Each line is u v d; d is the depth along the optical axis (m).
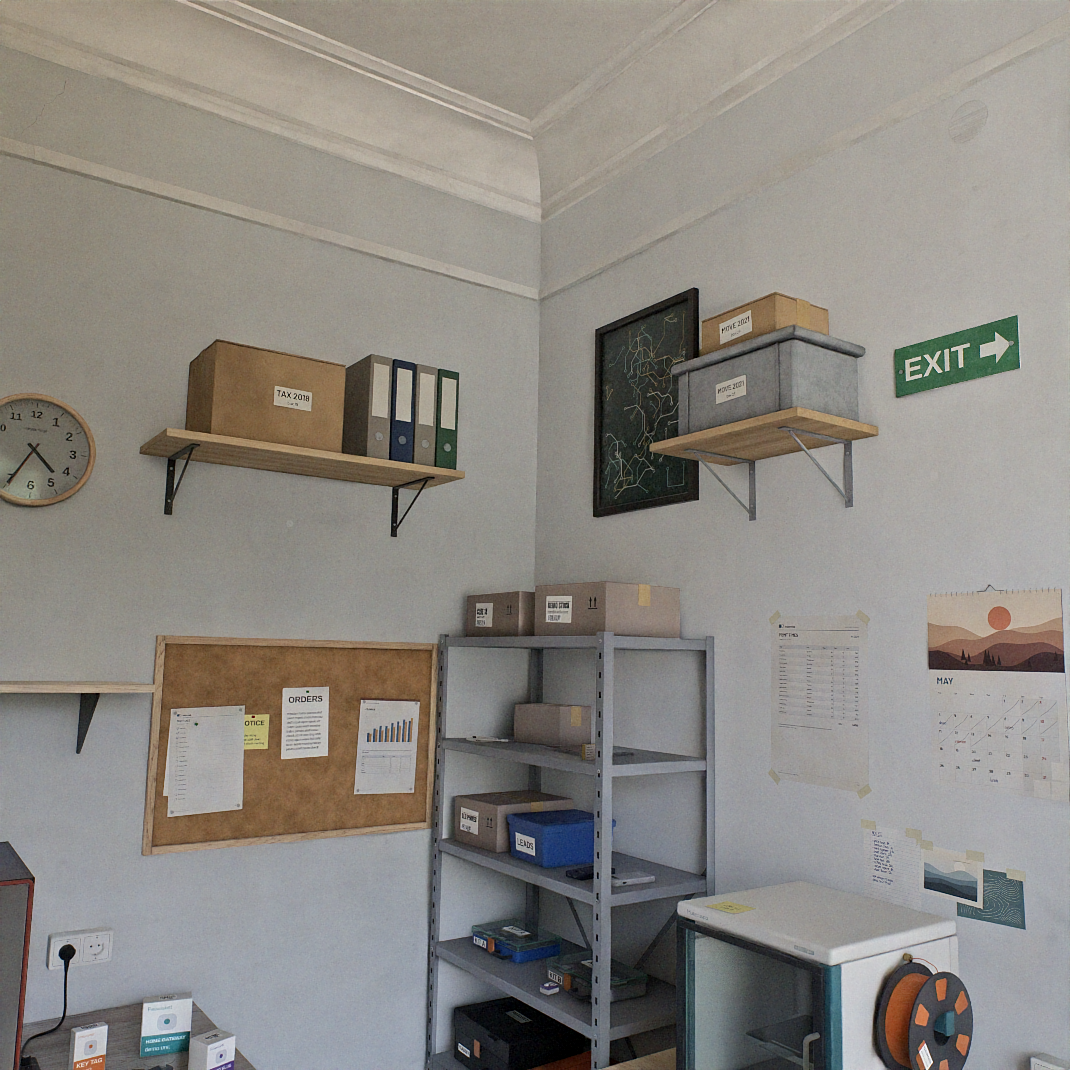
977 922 2.010
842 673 2.339
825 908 2.008
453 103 3.251
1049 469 1.970
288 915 2.844
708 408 2.423
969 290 2.153
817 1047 1.710
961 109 2.205
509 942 2.890
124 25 2.762
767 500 2.587
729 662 2.649
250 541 2.882
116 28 2.756
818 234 2.523
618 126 3.218
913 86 2.322
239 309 2.928
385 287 3.224
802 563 2.471
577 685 3.200
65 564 2.587
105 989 2.548
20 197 2.606
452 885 3.163
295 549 2.960
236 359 2.623
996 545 2.048
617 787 2.988
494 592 3.361
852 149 2.456
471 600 3.169
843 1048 1.714
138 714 2.658
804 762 2.408
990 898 1.990
